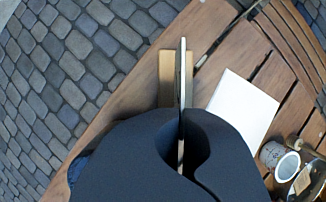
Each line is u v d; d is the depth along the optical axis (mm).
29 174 1055
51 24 948
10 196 1095
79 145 261
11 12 931
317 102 964
